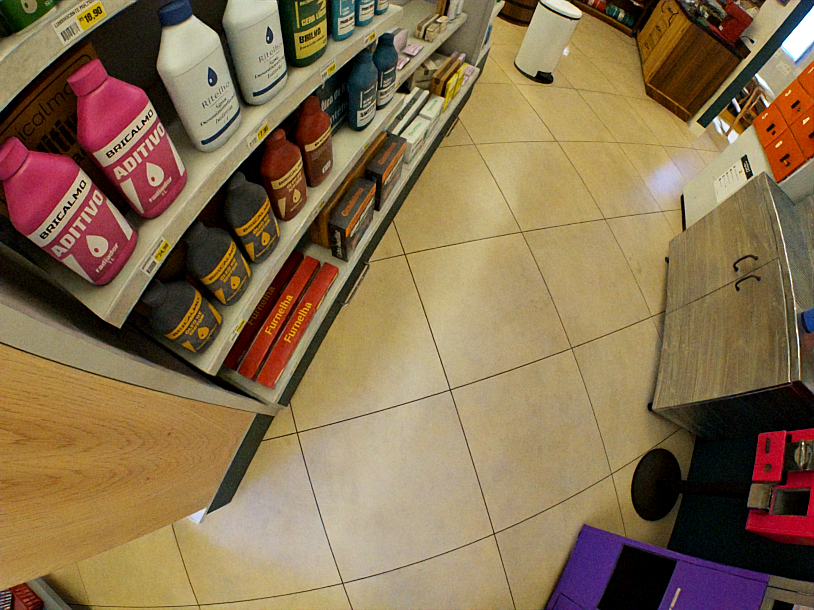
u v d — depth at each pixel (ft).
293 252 3.546
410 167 4.234
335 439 3.944
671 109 7.337
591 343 4.626
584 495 3.926
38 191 0.743
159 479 1.758
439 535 3.673
